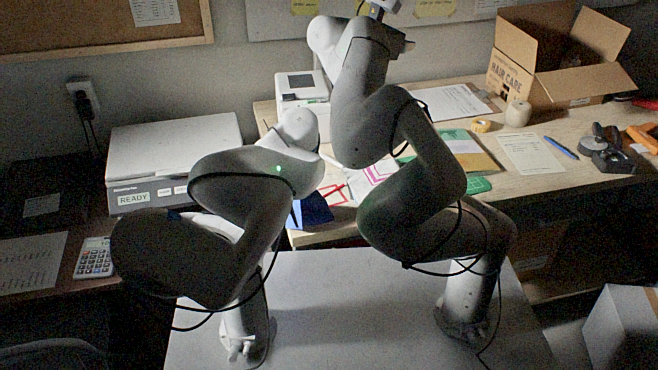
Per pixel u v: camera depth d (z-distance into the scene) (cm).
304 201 132.4
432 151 67.8
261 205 64.7
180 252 59.6
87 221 151.8
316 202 132.8
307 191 87.1
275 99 179.9
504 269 124.5
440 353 106.2
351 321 112.3
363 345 107.5
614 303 185.2
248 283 94.0
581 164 150.8
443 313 111.0
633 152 155.9
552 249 193.4
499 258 93.9
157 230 60.3
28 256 140.4
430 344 107.9
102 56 156.8
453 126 166.7
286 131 94.2
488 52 193.2
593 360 198.0
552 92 157.4
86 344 124.8
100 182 166.4
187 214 92.3
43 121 164.6
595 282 202.2
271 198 65.1
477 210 94.2
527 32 181.4
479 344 104.4
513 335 109.8
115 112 169.1
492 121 169.3
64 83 158.8
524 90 167.7
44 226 149.4
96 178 168.0
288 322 111.9
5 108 158.8
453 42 186.4
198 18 155.9
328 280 121.4
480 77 194.2
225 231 89.6
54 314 161.0
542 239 187.4
